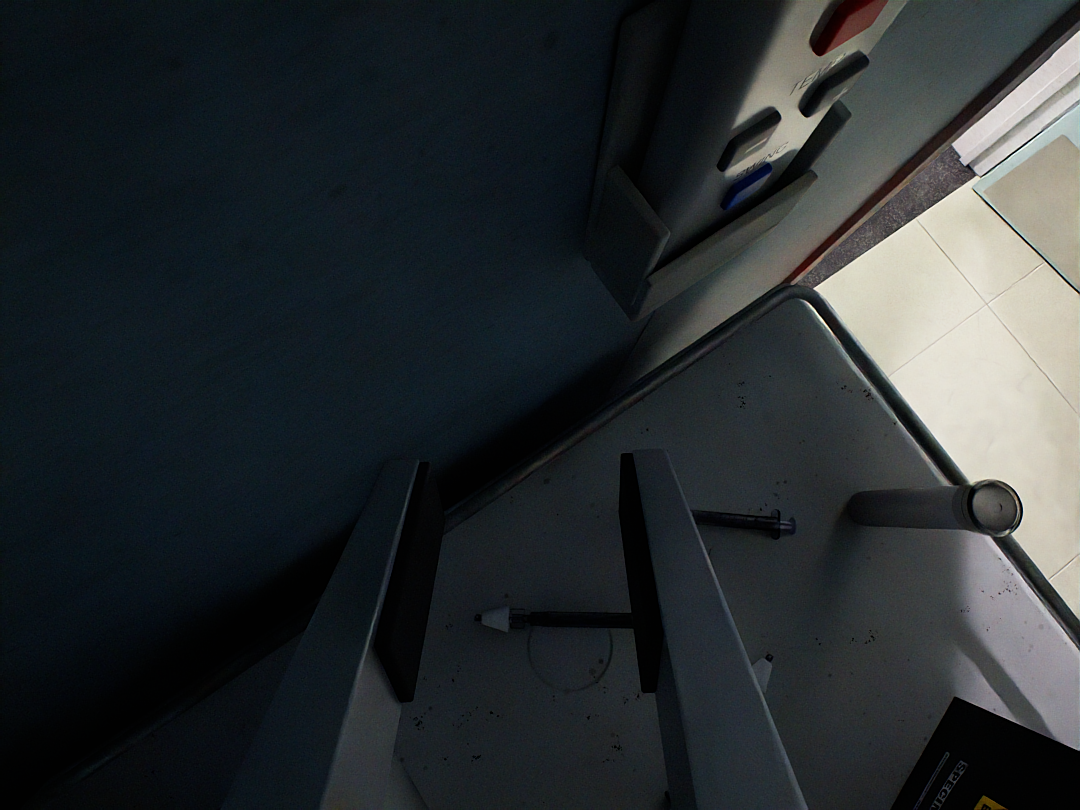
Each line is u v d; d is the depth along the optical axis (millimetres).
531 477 417
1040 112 1346
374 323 150
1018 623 411
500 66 96
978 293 1497
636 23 103
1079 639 372
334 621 70
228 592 338
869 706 397
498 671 392
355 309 138
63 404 104
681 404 431
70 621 211
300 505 265
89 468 128
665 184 134
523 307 212
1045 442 1431
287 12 68
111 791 370
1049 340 1480
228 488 190
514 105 108
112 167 71
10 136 61
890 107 289
